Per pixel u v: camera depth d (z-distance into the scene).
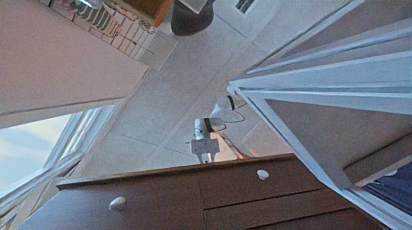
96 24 0.411
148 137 1.751
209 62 1.468
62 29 0.417
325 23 0.133
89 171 1.827
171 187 0.361
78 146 1.349
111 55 0.714
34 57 0.402
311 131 0.178
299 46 0.125
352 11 0.119
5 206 0.783
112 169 1.878
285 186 0.352
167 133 1.773
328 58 0.061
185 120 1.715
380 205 0.223
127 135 1.687
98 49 0.604
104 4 0.465
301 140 0.182
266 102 0.147
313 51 0.081
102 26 0.434
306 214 0.274
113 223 0.267
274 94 0.113
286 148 2.306
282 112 0.155
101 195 0.340
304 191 0.334
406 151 0.261
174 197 0.327
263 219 0.267
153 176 0.412
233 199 0.316
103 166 1.830
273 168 0.431
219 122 0.581
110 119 1.369
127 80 1.122
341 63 0.052
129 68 1.004
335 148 0.262
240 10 1.303
